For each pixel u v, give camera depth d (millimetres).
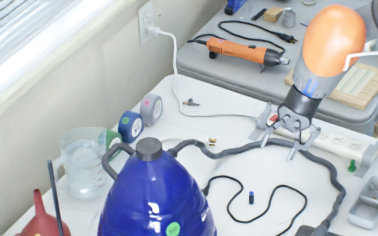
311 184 2348
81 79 2518
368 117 2555
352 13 2068
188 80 2698
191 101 2610
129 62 2705
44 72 2324
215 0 3054
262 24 2906
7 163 2344
